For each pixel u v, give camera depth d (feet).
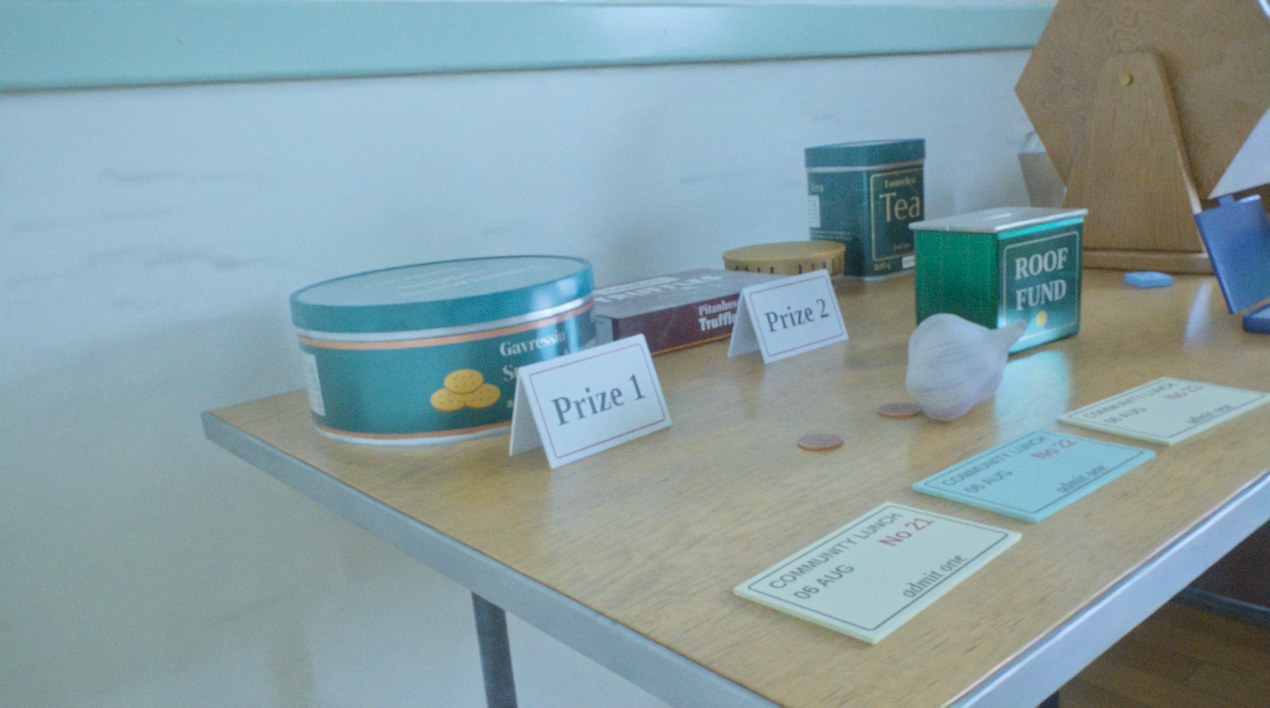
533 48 2.875
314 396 2.063
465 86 2.818
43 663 2.328
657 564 1.339
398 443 1.959
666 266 3.393
